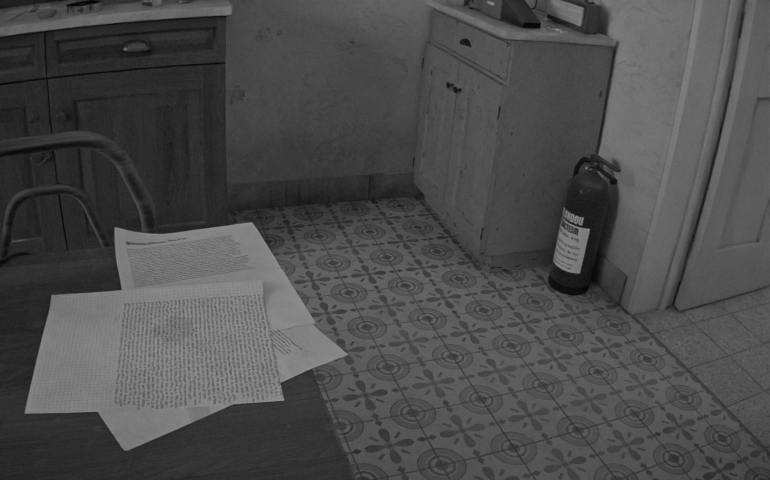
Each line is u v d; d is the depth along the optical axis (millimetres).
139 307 777
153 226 1050
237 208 2720
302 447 608
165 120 1971
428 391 1836
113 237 2083
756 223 2254
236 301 809
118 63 1834
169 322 757
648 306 2256
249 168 2670
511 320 2175
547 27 2129
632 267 2220
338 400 1774
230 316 782
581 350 2047
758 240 2297
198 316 775
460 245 2608
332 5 2468
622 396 1851
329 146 2745
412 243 2593
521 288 2357
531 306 2257
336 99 2659
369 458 1591
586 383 1901
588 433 1708
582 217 2202
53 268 837
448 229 2720
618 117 2210
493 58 2155
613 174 2276
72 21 1708
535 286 2375
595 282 2417
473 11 2311
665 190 2022
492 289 2338
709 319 2243
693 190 2057
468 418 1746
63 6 1925
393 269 2410
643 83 2058
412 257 2497
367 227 2683
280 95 2572
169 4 1890
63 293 788
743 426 1728
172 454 578
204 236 952
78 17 1714
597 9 2107
